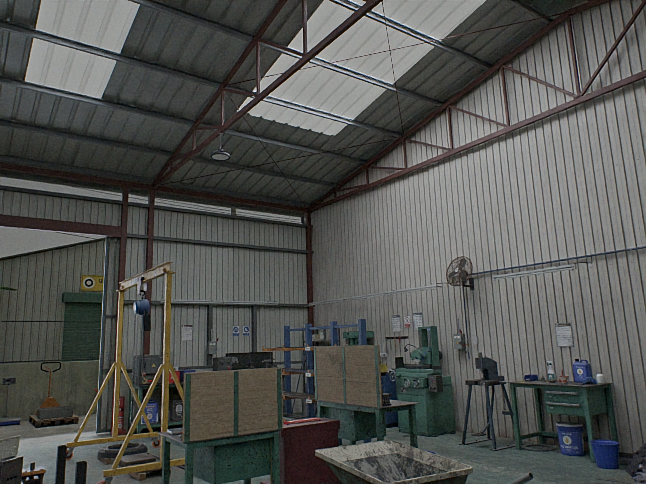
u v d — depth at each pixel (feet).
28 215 29.083
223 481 13.062
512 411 23.370
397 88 27.741
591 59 22.791
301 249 39.443
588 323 21.886
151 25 21.556
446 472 10.277
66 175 30.292
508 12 23.660
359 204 35.440
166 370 18.910
